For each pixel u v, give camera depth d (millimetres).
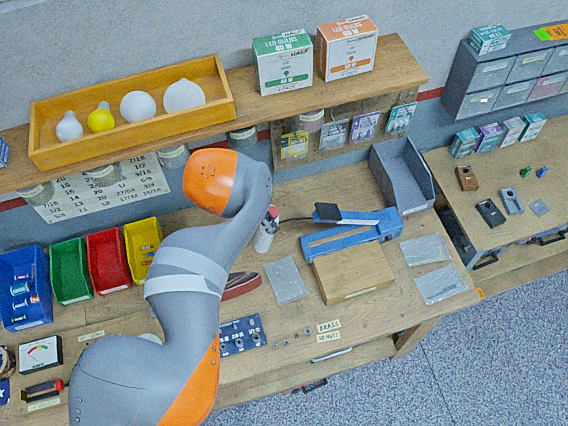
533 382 2026
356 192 1565
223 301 1383
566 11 1262
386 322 1324
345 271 1352
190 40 1006
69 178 1265
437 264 1411
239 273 1362
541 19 1264
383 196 1551
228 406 1902
